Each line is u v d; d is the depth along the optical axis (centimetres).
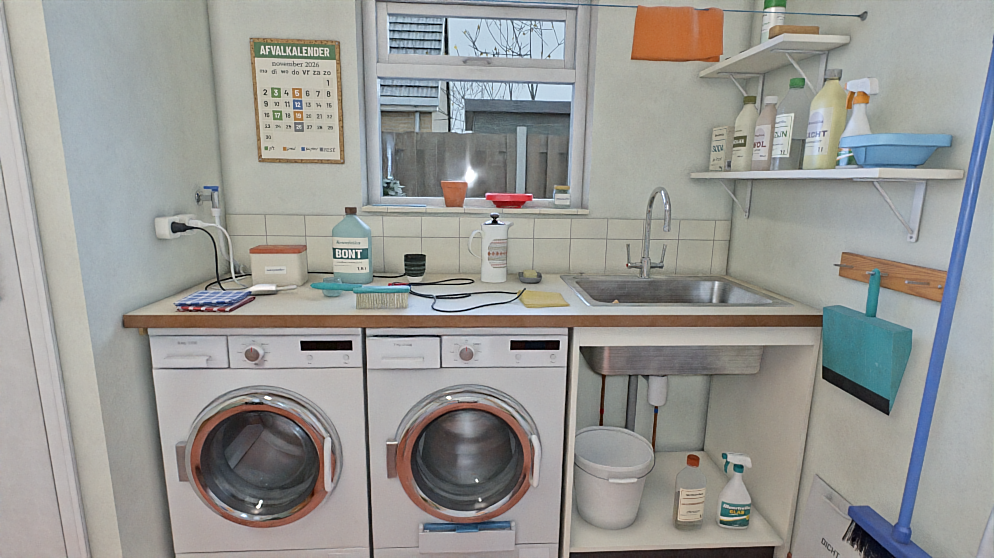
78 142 123.1
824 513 154.2
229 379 150.7
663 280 200.0
